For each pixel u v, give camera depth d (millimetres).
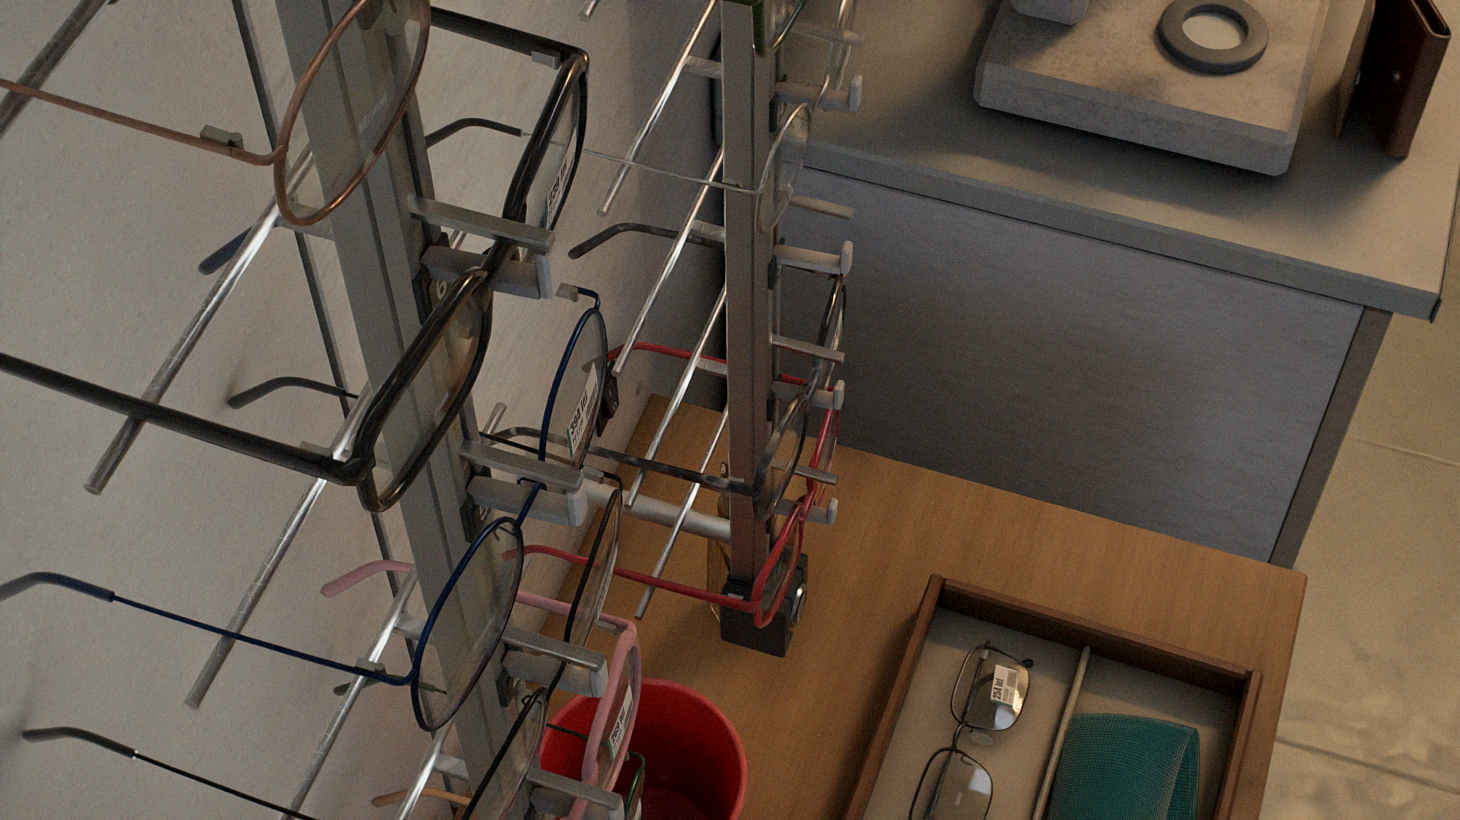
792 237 1332
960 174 1238
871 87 1285
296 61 408
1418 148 1249
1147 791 1047
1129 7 1266
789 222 1321
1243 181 1233
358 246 451
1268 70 1230
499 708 616
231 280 448
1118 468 1405
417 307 462
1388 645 2067
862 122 1266
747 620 1030
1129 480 1411
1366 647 2066
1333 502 2175
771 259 823
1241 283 1223
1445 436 2227
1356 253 1197
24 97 353
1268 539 1409
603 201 711
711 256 1374
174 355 434
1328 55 1300
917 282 1324
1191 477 1385
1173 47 1234
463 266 455
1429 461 2207
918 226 1282
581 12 635
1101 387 1343
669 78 747
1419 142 1252
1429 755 1991
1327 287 1201
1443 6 1328
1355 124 1262
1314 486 1351
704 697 1001
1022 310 1310
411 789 674
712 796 1043
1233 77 1227
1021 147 1252
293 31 401
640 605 932
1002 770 1075
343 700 591
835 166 1265
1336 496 2180
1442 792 1967
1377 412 2248
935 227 1277
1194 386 1311
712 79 1246
